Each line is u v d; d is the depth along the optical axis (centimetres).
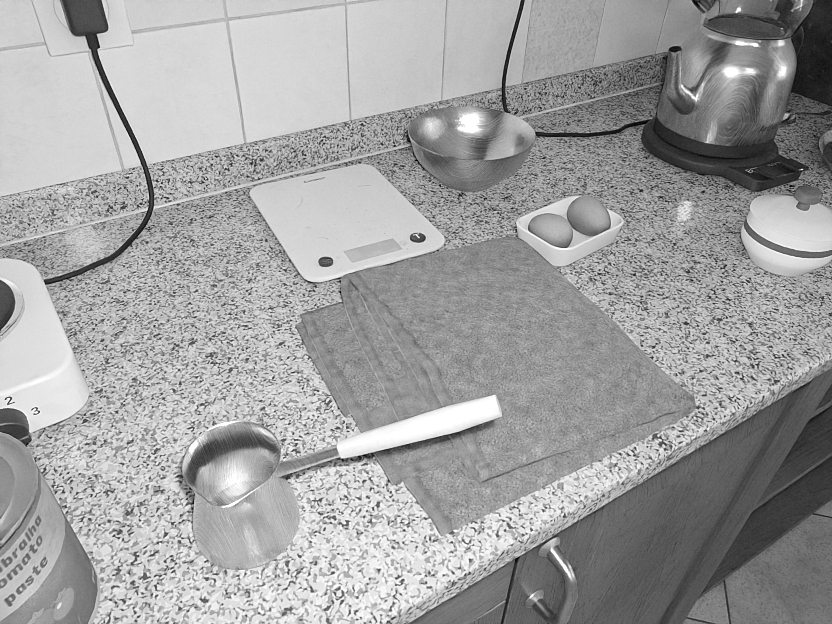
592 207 73.6
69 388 51.1
